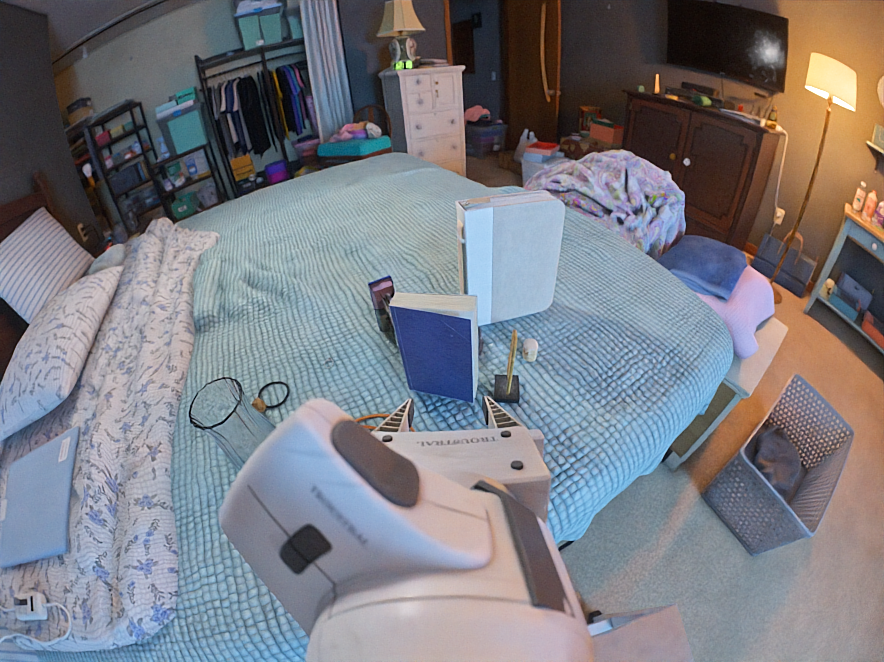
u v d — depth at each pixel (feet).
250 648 0.801
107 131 5.975
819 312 4.871
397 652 0.165
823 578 1.543
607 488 1.379
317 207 4.012
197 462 1.414
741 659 1.366
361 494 0.253
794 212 5.182
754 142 4.067
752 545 2.209
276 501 0.267
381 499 0.255
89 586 0.695
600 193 3.429
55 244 2.698
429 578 0.227
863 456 2.391
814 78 2.541
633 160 3.333
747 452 3.135
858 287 3.897
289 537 0.262
